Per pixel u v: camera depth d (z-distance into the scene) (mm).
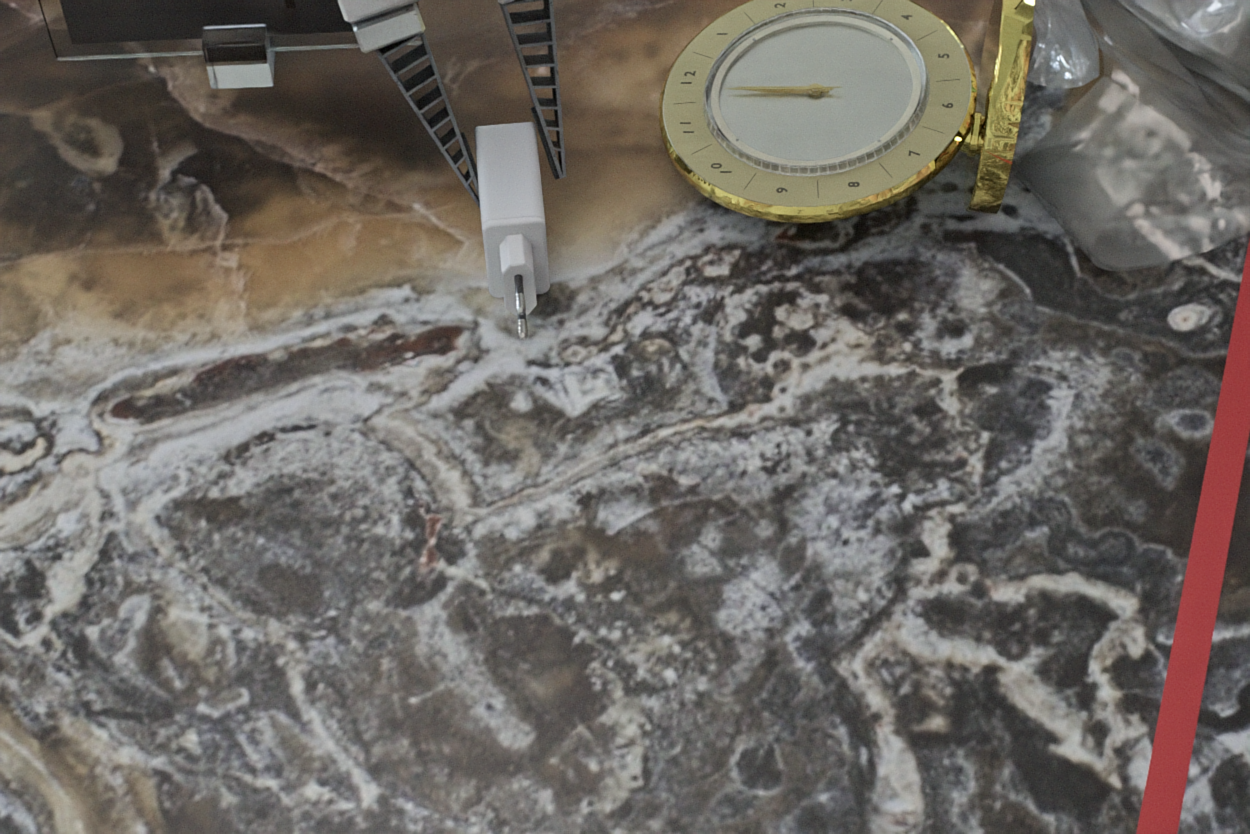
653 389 996
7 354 1014
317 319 1021
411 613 936
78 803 891
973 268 1030
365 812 887
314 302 1027
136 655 928
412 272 1035
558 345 1011
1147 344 1005
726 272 1032
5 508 969
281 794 892
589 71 1102
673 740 901
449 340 1013
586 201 1057
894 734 901
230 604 940
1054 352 1003
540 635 929
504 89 1097
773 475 970
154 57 1113
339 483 972
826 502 962
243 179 1068
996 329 1011
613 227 1048
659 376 1000
